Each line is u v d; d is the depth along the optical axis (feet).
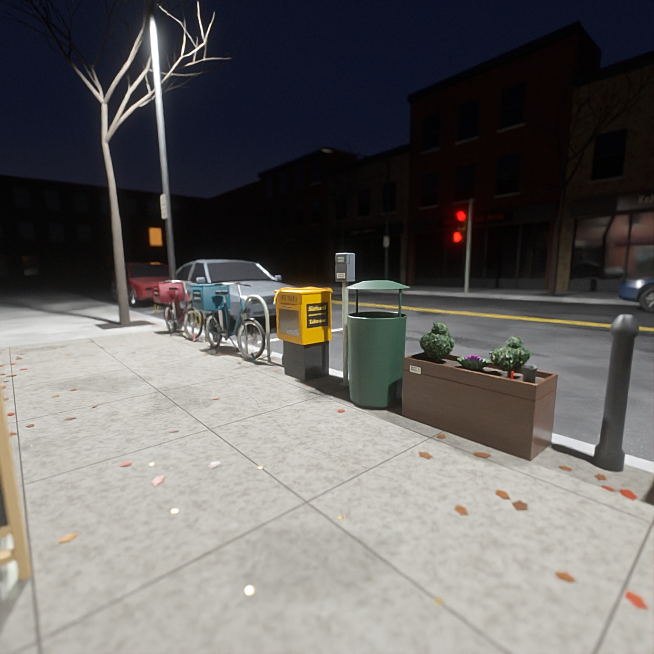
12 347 20.181
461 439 8.706
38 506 6.433
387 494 6.635
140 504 6.449
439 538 5.542
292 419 10.000
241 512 6.199
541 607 4.401
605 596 4.535
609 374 7.190
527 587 4.677
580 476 7.115
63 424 9.882
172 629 4.194
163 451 8.329
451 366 9.427
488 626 4.178
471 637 4.057
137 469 7.588
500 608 4.395
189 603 4.519
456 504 6.329
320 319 13.273
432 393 9.290
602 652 3.880
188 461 7.878
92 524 5.956
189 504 6.430
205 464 7.747
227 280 26.410
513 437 7.873
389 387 10.383
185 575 4.934
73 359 17.214
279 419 10.012
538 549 5.300
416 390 9.655
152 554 5.308
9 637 4.129
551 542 5.431
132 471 7.515
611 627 4.146
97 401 11.598
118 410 10.823
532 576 4.841
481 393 8.303
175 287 22.511
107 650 3.972
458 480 7.038
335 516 6.066
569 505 6.261
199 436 9.056
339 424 9.638
